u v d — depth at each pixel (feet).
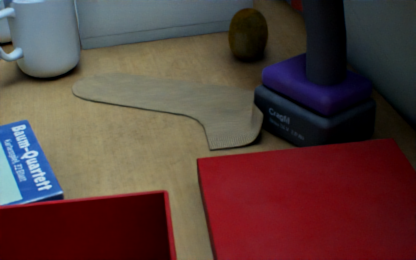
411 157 2.162
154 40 3.080
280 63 2.290
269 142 2.279
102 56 2.951
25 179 1.880
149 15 3.014
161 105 2.521
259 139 2.298
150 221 1.547
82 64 2.888
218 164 2.026
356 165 1.990
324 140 2.115
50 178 1.880
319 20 2.051
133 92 2.623
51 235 1.533
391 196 1.850
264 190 1.902
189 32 3.096
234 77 2.716
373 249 1.665
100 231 1.544
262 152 2.073
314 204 1.836
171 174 2.138
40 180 1.873
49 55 2.682
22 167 1.934
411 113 2.412
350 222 1.761
